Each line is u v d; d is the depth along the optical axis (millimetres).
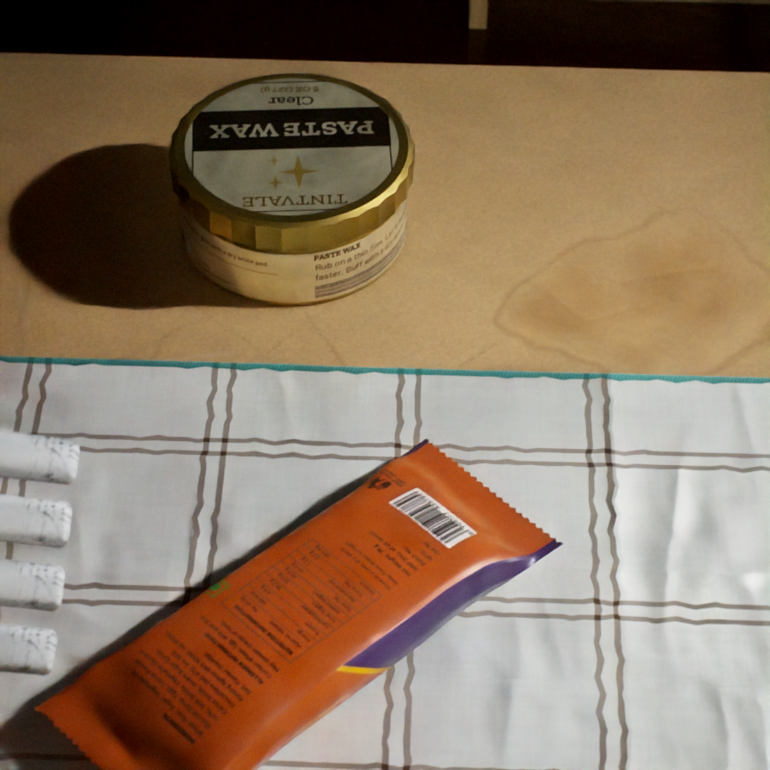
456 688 827
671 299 978
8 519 687
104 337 959
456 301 976
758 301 978
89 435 916
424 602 825
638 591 860
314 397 932
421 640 831
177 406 928
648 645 842
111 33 2435
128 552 871
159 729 788
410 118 1066
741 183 1034
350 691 811
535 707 821
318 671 800
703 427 922
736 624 849
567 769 802
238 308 972
